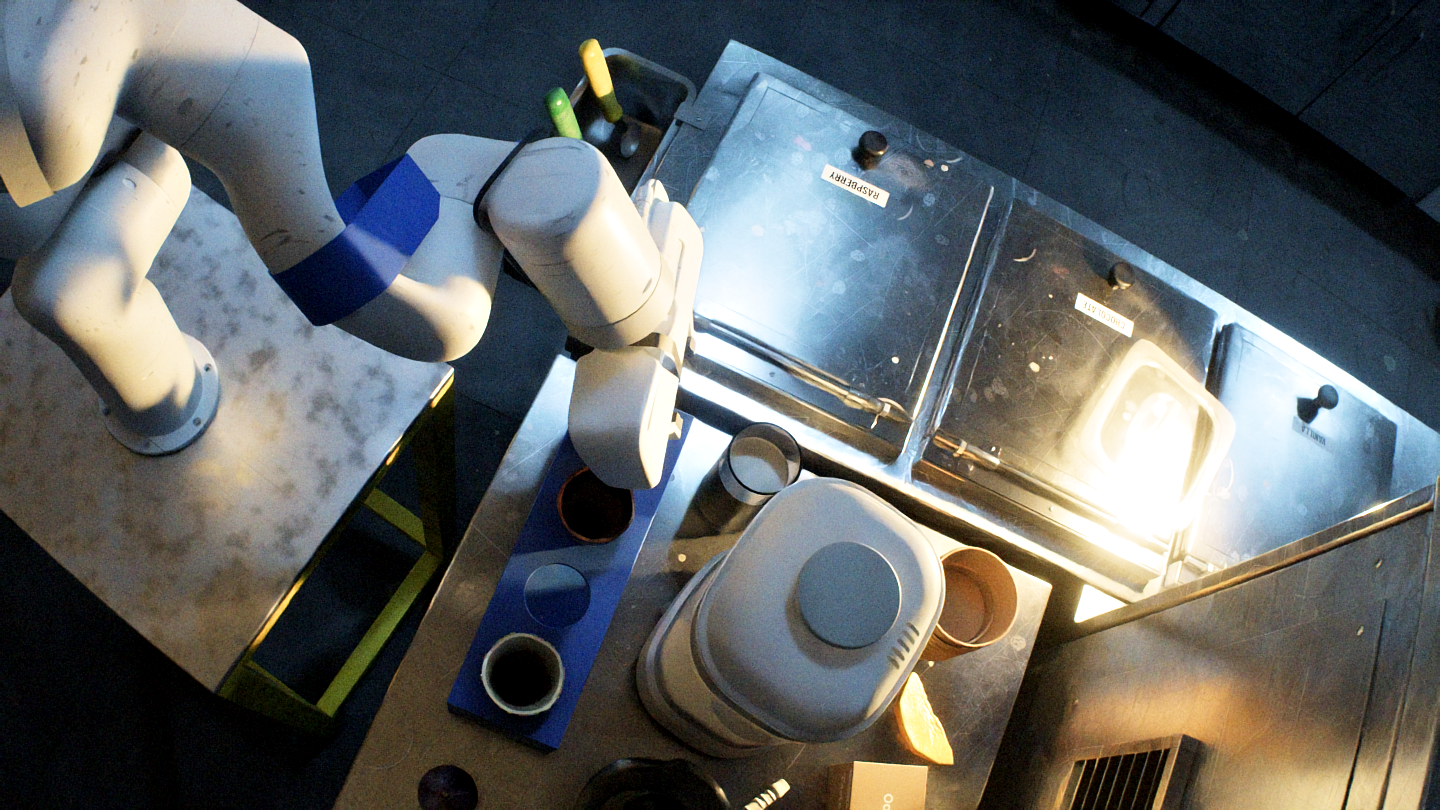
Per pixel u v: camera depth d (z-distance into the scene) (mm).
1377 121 2406
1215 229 2504
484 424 1969
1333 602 694
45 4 426
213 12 498
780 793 973
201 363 991
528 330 2047
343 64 2159
